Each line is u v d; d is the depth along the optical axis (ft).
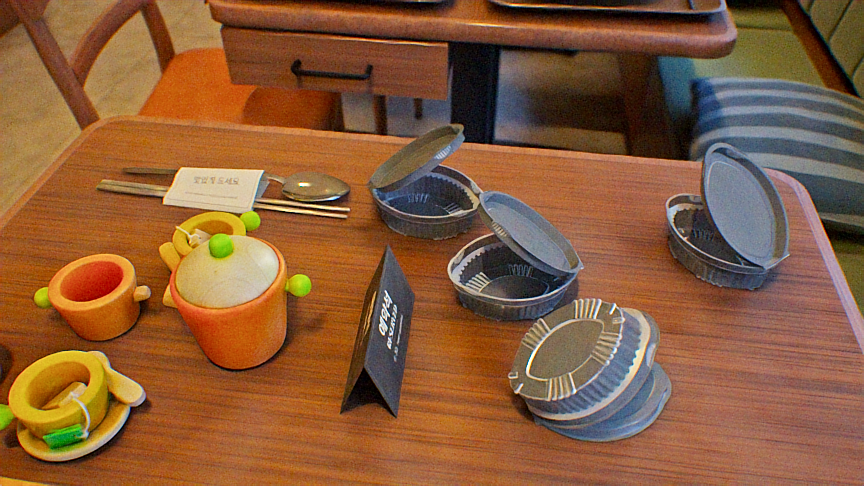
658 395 1.485
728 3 5.400
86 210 1.983
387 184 1.789
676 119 4.167
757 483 1.370
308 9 3.024
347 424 1.462
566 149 6.282
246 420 1.468
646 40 2.876
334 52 3.097
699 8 3.034
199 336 1.481
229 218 1.777
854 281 3.109
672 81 4.471
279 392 1.522
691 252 1.761
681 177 2.128
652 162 2.186
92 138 2.259
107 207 1.994
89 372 1.409
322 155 2.198
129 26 8.347
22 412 1.331
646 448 1.426
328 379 1.549
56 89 7.215
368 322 1.511
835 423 1.475
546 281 1.777
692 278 1.799
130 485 1.355
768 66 4.631
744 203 1.735
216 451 1.412
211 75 4.400
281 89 4.287
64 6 8.761
